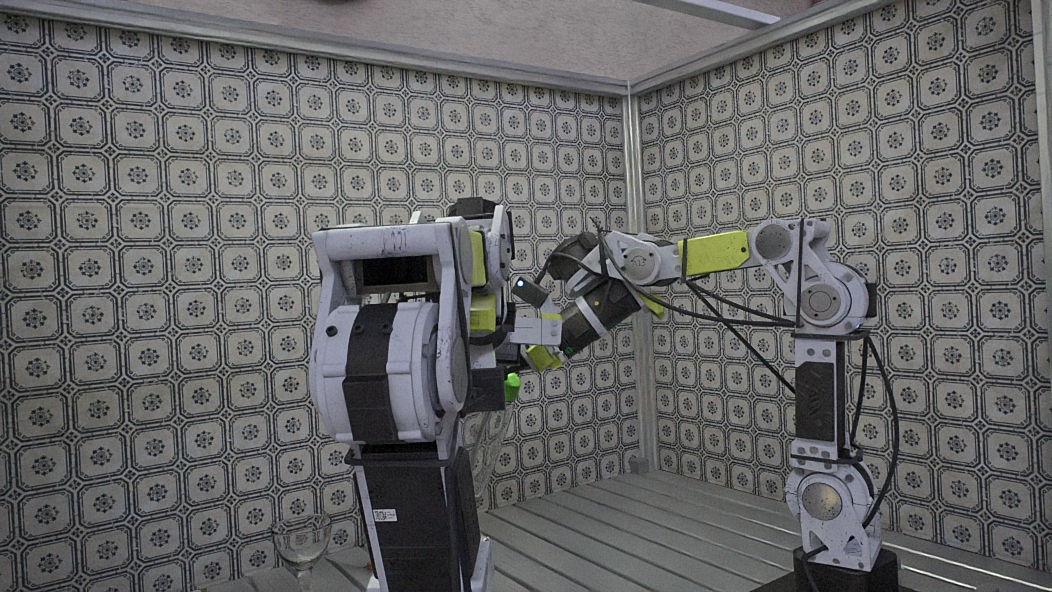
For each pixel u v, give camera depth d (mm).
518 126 1315
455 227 400
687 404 1388
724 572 941
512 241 621
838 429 697
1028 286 891
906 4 998
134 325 948
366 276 417
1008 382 915
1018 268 899
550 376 1342
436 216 1212
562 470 1352
